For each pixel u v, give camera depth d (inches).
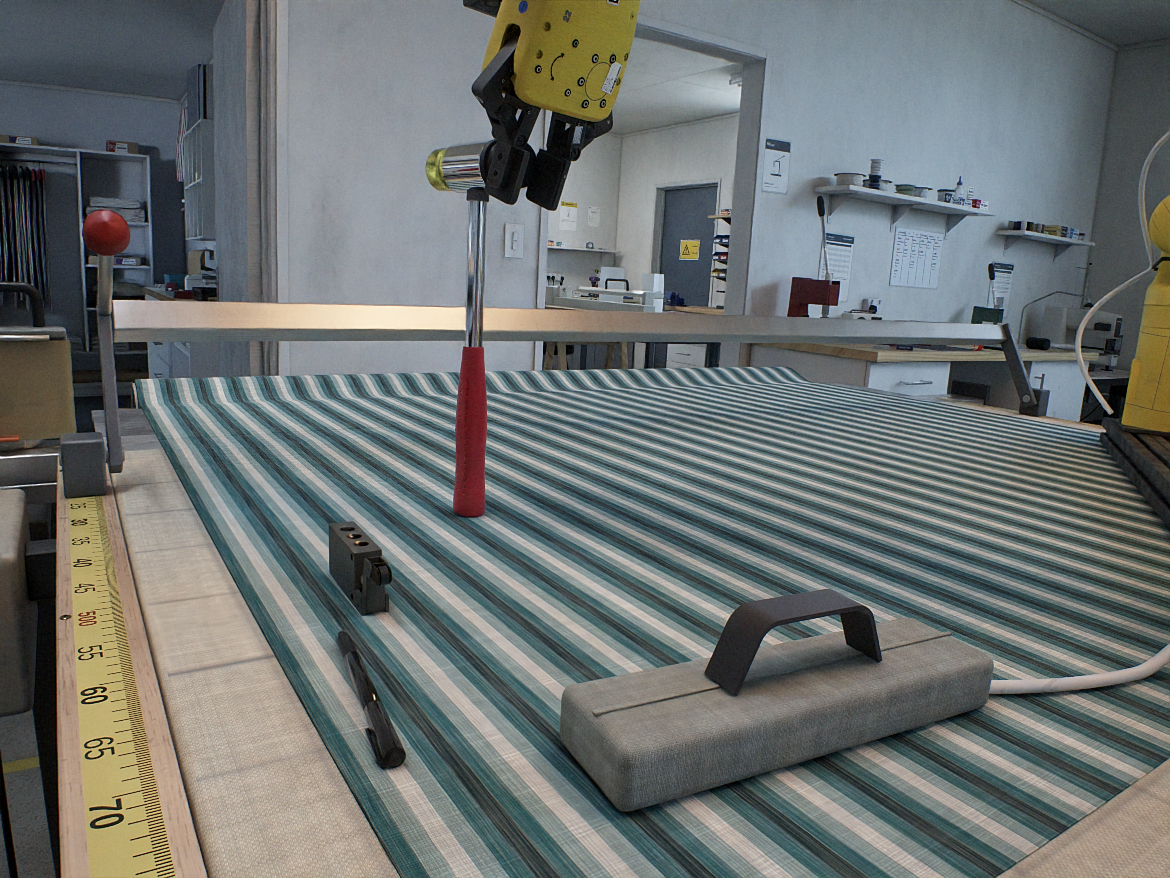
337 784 12.83
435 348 109.16
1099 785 13.64
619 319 41.48
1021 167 173.50
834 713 13.99
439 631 18.55
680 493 31.94
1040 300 187.86
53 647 40.00
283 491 29.15
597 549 24.81
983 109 162.42
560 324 39.48
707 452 40.01
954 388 71.20
